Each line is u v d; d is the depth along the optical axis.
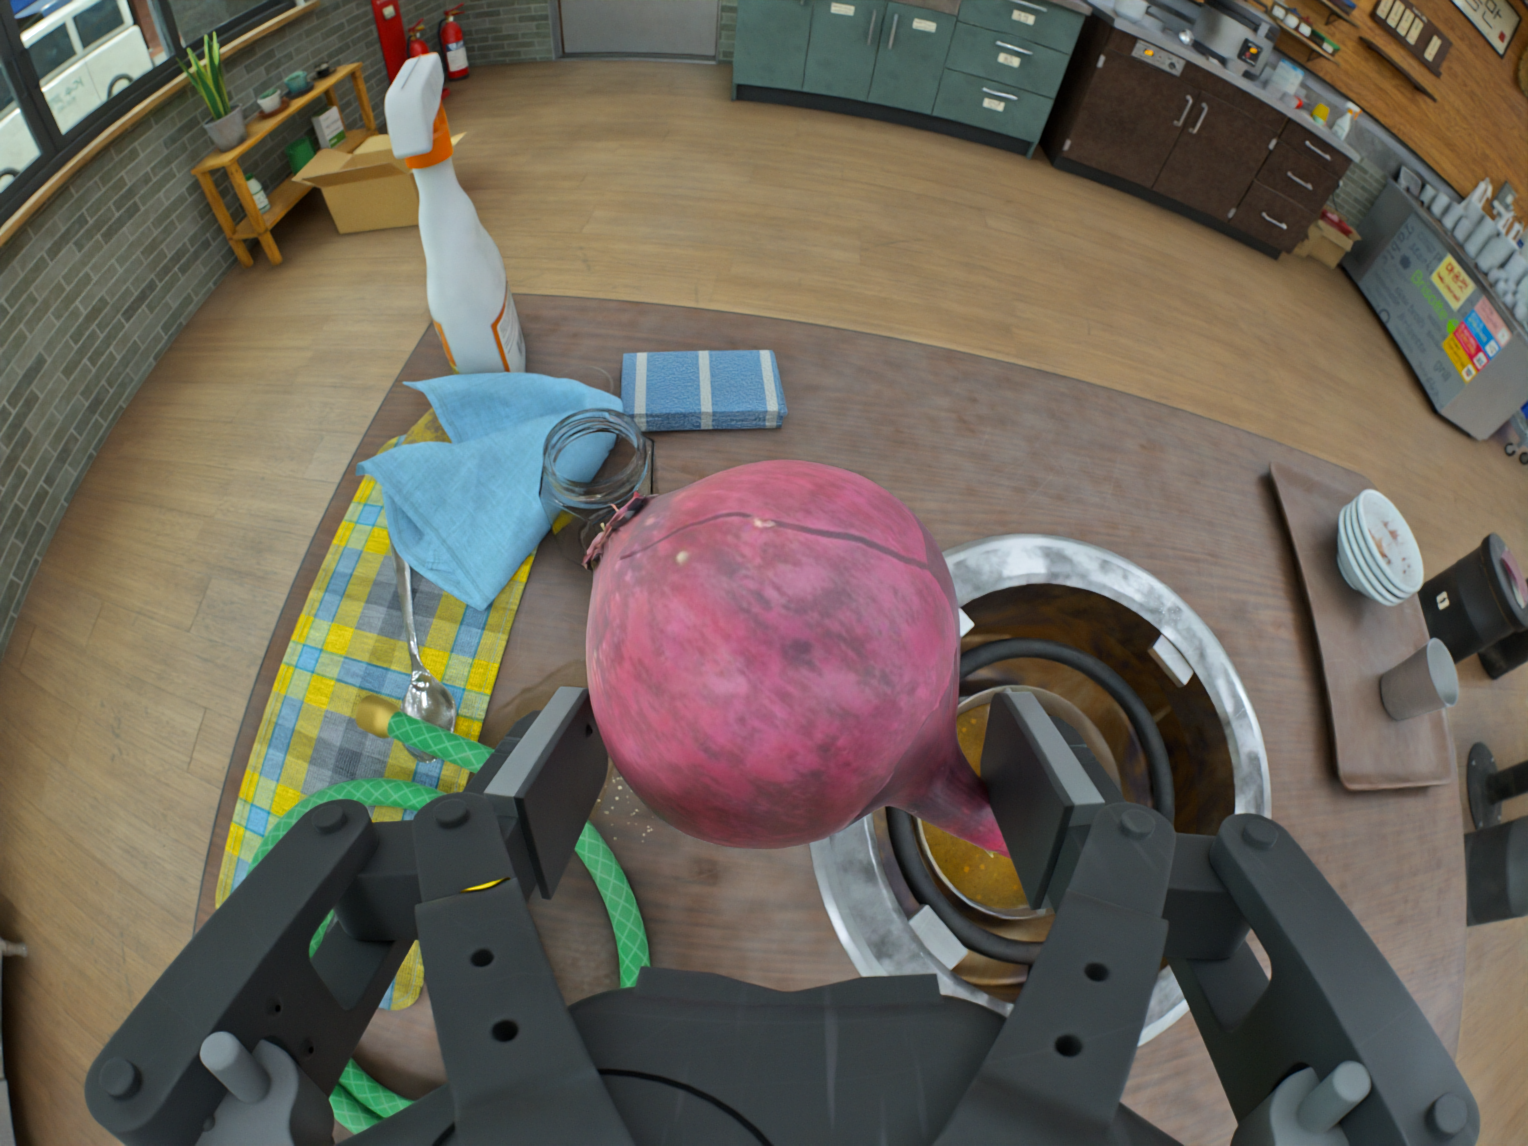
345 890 0.061
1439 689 0.354
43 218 0.778
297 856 0.060
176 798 0.859
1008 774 0.098
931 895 0.366
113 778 0.839
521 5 2.378
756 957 0.302
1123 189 2.403
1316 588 0.455
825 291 1.685
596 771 0.112
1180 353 1.769
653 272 1.673
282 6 1.345
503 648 0.377
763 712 0.078
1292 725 0.388
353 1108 0.204
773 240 1.799
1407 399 2.025
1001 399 0.525
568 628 0.390
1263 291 2.175
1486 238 1.544
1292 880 0.050
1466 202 1.779
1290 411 1.725
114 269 1.129
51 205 0.789
